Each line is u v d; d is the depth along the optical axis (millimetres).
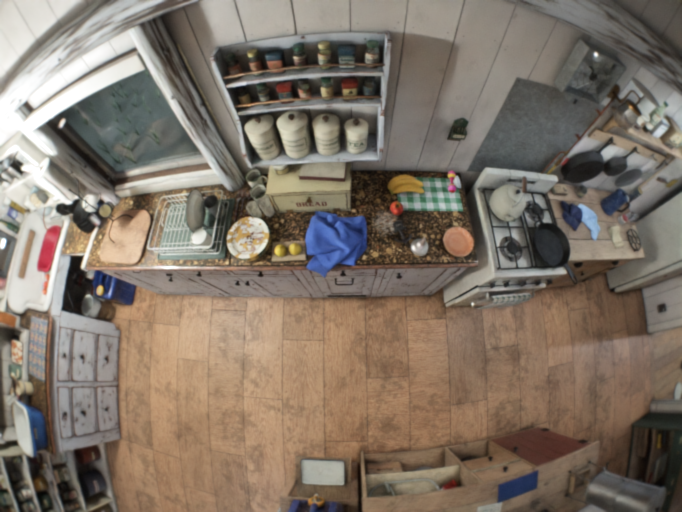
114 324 2026
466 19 633
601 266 1563
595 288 2156
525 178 1158
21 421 719
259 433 1785
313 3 604
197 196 1201
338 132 1052
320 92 964
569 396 1823
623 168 1145
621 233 1376
